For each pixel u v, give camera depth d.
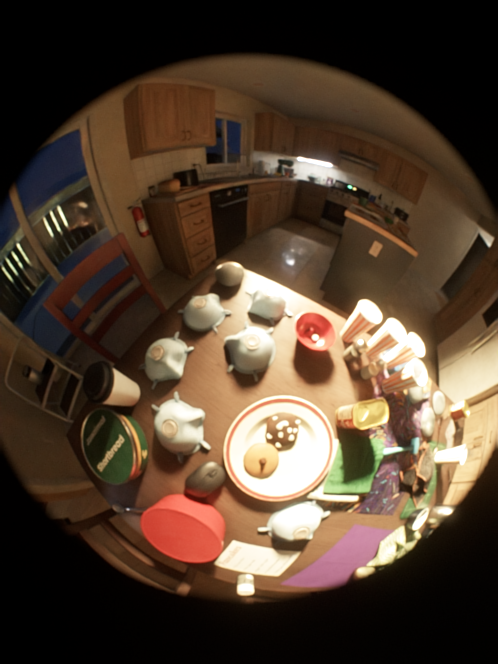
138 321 1.337
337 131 1.089
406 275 2.076
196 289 0.516
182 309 0.469
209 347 0.403
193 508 0.161
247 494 0.215
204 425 0.299
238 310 0.469
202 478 0.209
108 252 0.424
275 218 2.271
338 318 0.463
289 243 2.148
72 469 0.348
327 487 0.202
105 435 0.208
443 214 0.871
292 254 1.971
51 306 0.270
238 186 1.247
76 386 0.724
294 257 1.931
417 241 1.737
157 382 0.345
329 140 1.247
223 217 1.389
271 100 0.646
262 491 0.209
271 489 0.212
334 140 1.199
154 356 0.333
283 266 1.803
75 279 0.344
